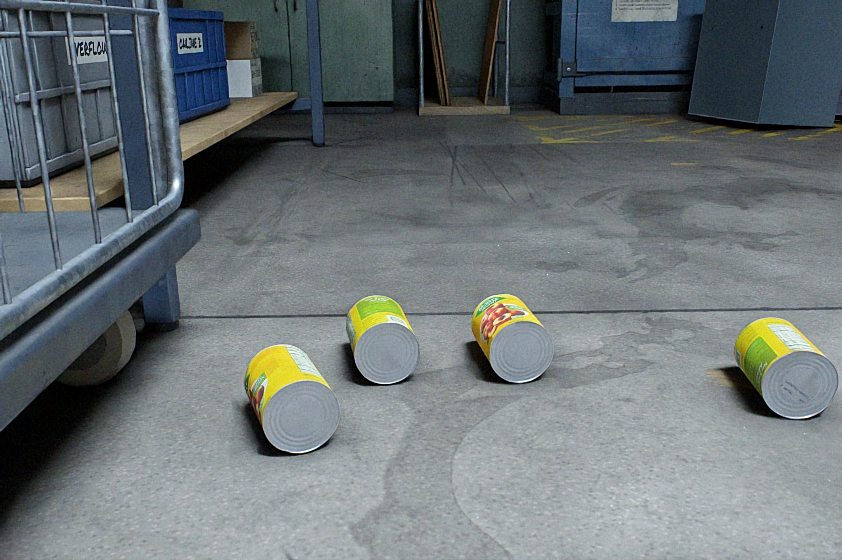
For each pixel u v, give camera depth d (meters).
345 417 0.869
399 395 0.920
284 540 0.660
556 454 0.787
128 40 1.010
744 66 3.195
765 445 0.799
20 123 1.106
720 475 0.747
